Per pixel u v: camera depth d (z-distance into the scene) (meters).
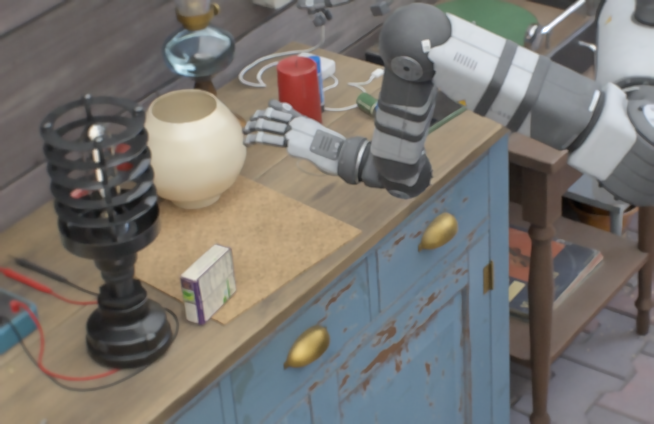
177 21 2.558
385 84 1.920
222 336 2.109
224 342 2.099
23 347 2.085
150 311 2.076
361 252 2.284
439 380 2.648
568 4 3.060
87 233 1.995
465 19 2.950
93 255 1.947
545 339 3.002
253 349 2.156
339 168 2.138
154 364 2.066
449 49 1.848
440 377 2.648
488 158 2.568
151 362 2.065
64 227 1.976
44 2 2.302
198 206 2.361
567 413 3.263
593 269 3.288
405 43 1.844
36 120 2.355
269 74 2.708
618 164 1.875
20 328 2.108
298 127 2.145
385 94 1.934
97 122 1.970
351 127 2.548
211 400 2.107
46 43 2.327
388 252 2.385
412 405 2.593
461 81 1.859
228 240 2.289
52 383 2.043
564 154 2.764
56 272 2.249
